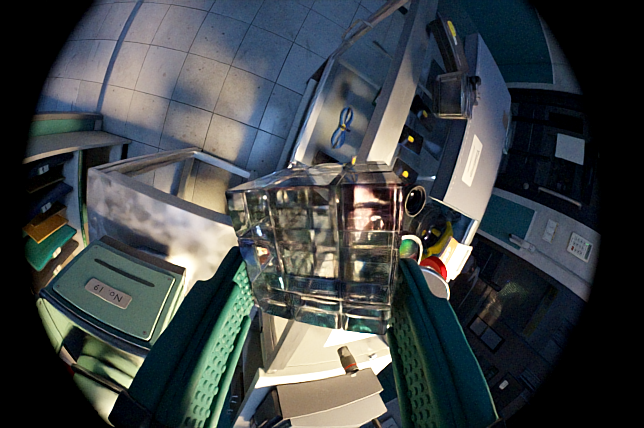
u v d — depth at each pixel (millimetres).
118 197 242
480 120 235
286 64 921
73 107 477
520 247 744
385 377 1339
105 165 247
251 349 734
